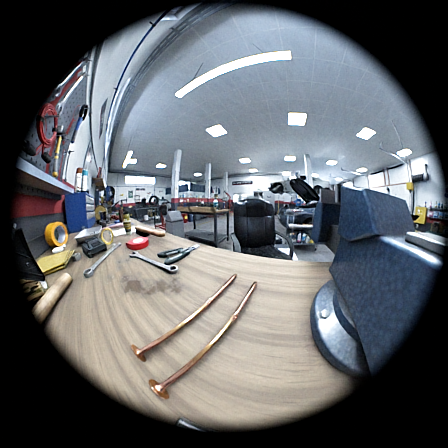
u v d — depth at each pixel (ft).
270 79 2.113
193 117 6.939
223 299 0.387
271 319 0.247
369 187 7.398
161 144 10.894
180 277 0.521
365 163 5.350
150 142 9.414
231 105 5.608
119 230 1.222
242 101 5.006
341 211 0.278
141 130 6.238
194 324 0.230
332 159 10.615
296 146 11.282
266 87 2.989
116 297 0.192
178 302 0.331
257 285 0.478
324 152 9.813
